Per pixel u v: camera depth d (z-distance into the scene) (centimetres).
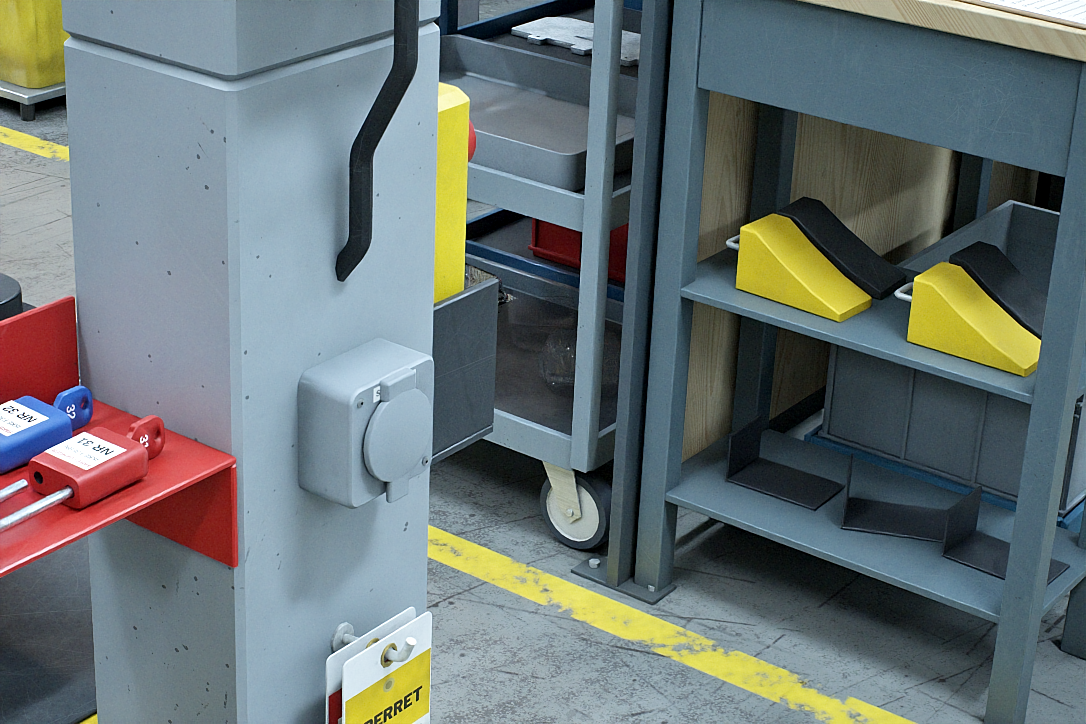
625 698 271.9
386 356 113.0
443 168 119.5
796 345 321.4
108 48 105.4
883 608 295.2
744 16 259.0
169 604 115.6
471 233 373.5
